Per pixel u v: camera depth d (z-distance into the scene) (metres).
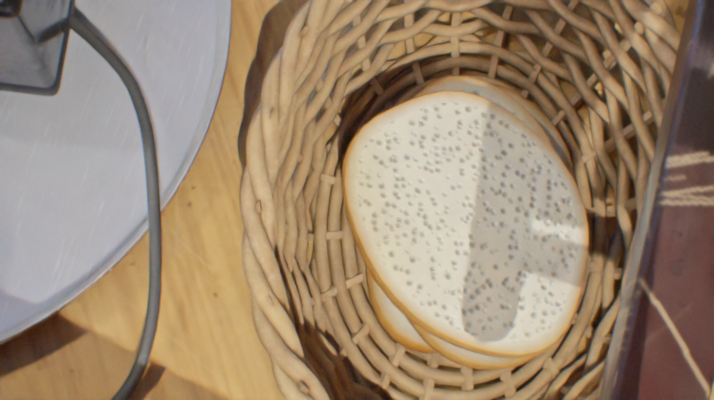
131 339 0.435
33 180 0.443
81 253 0.437
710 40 0.273
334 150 0.455
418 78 0.466
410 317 0.408
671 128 0.267
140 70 0.457
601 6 0.442
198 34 0.463
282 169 0.428
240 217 0.450
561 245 0.414
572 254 0.414
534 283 0.411
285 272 0.418
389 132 0.418
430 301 0.405
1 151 0.445
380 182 0.413
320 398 0.380
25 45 0.391
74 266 0.436
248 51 0.467
